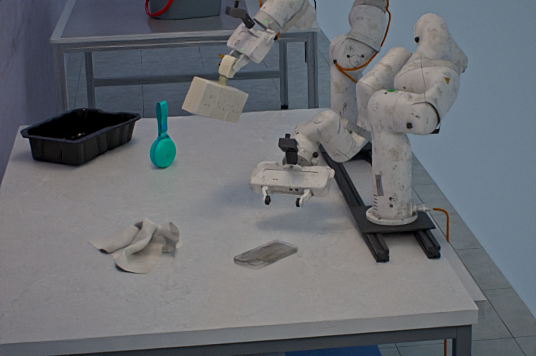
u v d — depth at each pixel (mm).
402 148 2923
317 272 2791
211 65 8007
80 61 8240
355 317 2558
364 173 3455
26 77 5214
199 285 2740
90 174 3518
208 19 5431
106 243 2996
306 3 3211
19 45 4997
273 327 2539
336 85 3541
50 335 2516
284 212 3172
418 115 2838
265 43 3112
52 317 2600
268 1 3186
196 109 3075
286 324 2540
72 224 3133
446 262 2824
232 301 2653
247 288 2717
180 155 3666
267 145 3736
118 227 3103
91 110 3874
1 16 4417
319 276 2769
